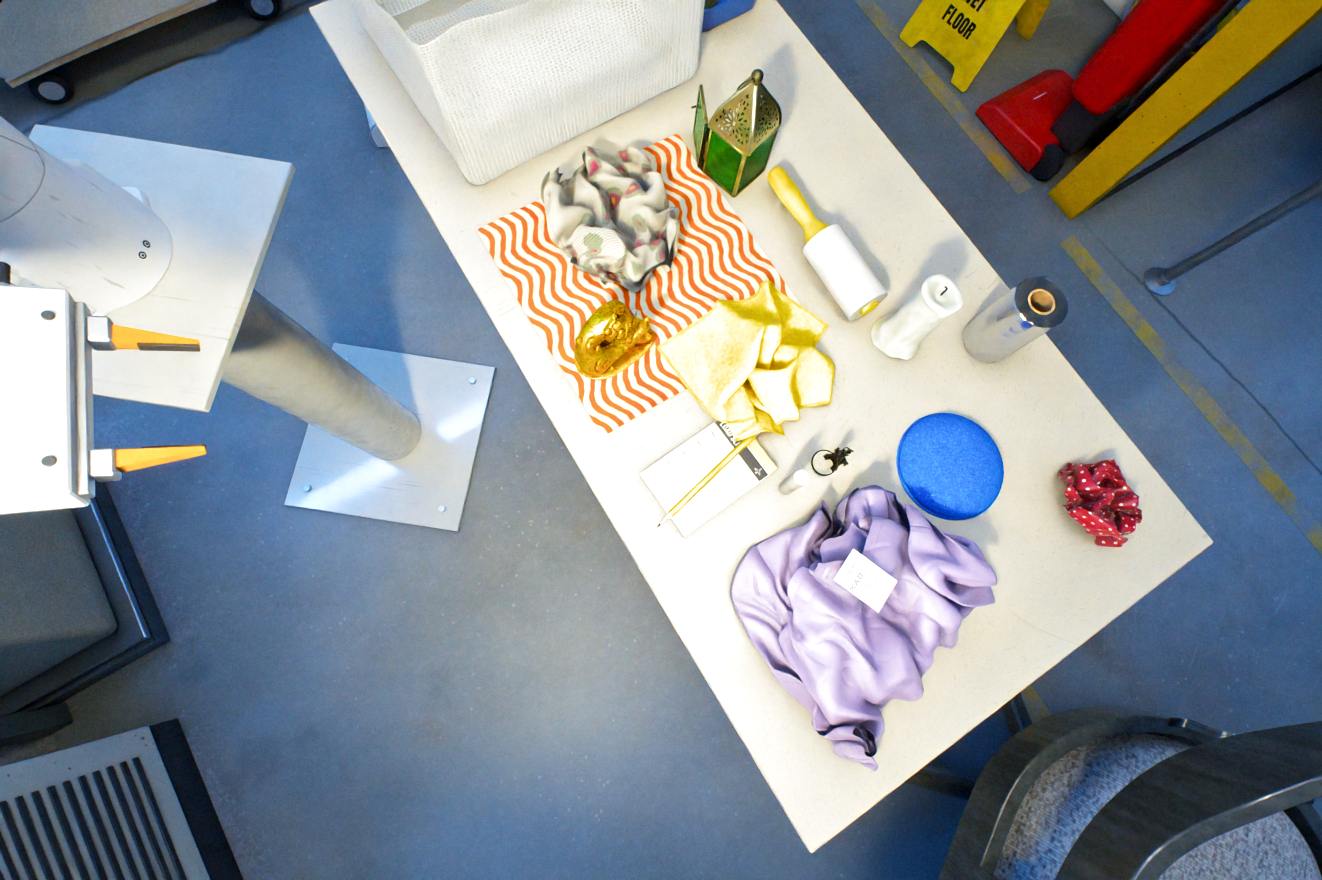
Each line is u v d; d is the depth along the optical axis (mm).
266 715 1327
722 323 677
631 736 1359
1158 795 699
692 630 600
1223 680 1464
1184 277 1747
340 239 1626
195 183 714
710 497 627
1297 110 1933
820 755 578
